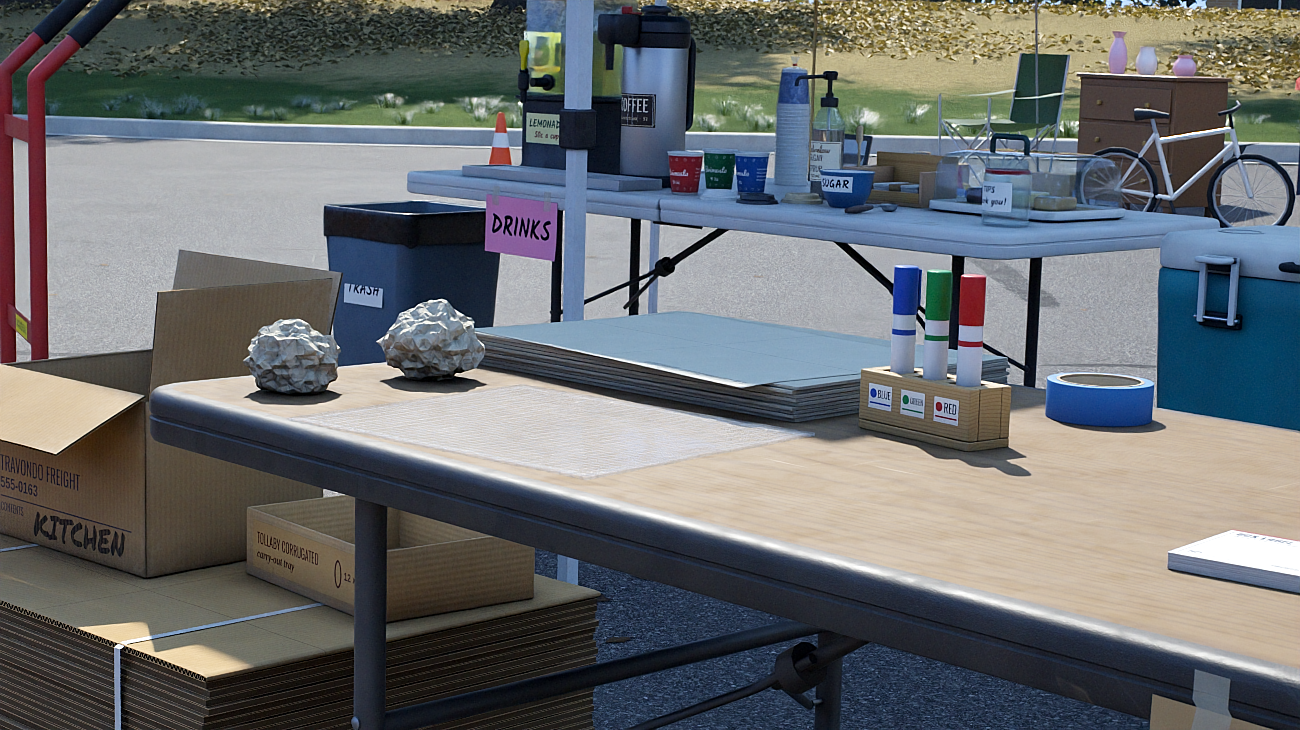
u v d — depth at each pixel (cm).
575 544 172.8
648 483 178.8
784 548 157.8
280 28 3004.3
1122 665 136.9
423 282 573.2
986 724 366.9
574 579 347.0
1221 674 132.0
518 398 217.9
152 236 1141.6
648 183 504.9
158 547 281.8
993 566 153.9
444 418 205.7
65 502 291.6
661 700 375.1
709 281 1006.8
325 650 252.1
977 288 196.7
